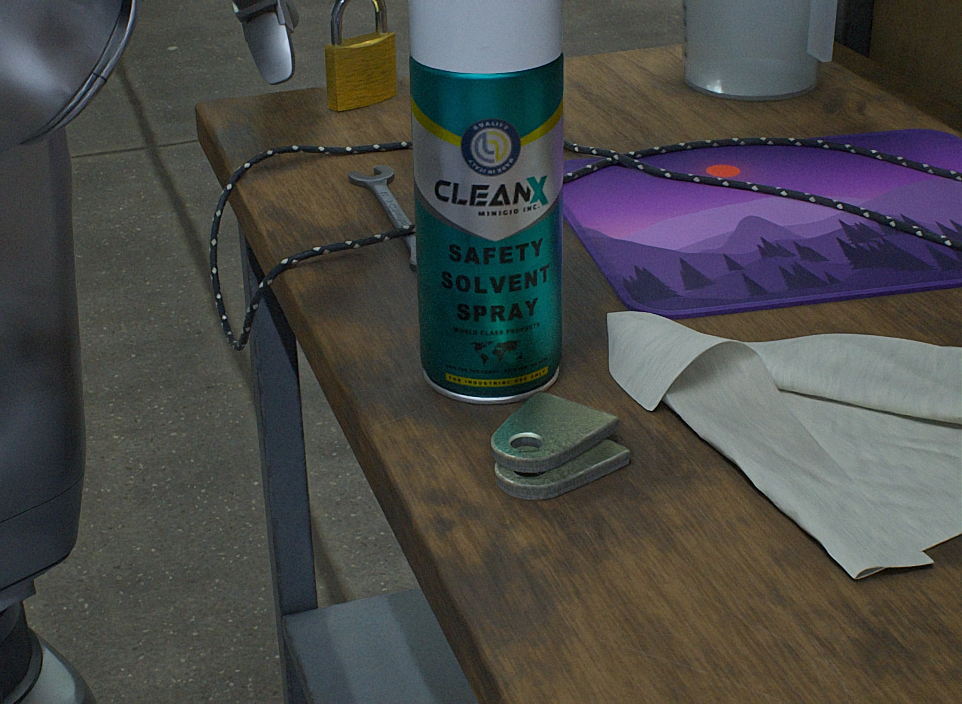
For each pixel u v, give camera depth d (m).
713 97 1.013
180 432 2.409
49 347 0.586
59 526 0.647
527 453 0.600
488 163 0.608
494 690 0.506
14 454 0.591
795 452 0.615
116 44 0.478
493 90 0.594
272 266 0.813
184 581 2.062
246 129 0.975
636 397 0.658
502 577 0.550
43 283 0.573
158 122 3.706
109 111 3.787
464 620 0.532
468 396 0.660
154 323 2.748
